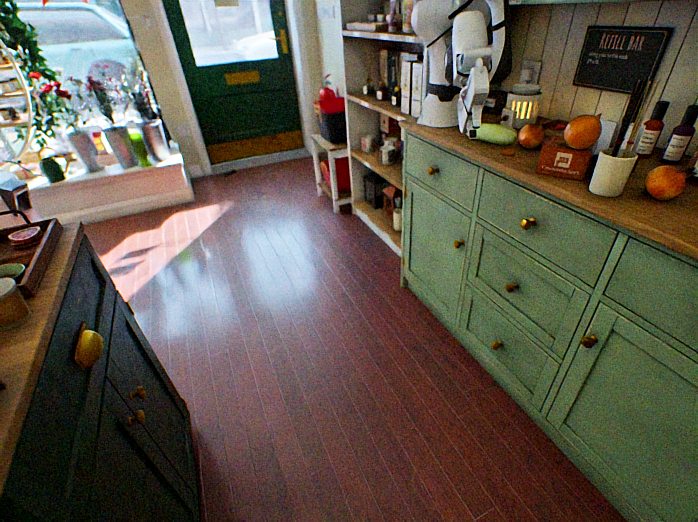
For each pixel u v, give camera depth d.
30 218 1.963
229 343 1.669
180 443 1.101
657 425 0.848
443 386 1.434
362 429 1.304
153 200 2.815
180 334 1.730
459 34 0.913
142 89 3.298
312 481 1.169
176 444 1.059
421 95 1.572
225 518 1.094
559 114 1.316
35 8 5.505
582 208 0.833
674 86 0.989
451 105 1.302
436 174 1.349
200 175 3.374
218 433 1.316
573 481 1.135
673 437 0.822
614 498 1.061
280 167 3.484
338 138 2.437
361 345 1.625
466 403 1.369
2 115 2.405
